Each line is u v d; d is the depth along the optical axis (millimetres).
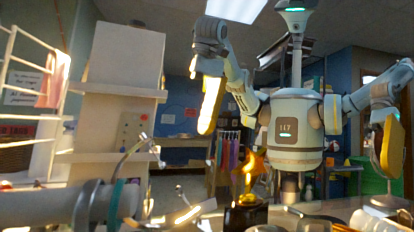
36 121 2069
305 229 531
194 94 6579
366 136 8218
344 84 3725
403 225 650
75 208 297
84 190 311
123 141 519
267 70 2888
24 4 2132
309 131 1286
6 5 2082
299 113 1284
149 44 575
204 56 700
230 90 1049
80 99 2655
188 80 6559
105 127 516
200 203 626
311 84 2302
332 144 3501
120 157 506
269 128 1353
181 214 633
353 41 3549
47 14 2191
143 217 568
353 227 592
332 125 1225
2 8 2069
